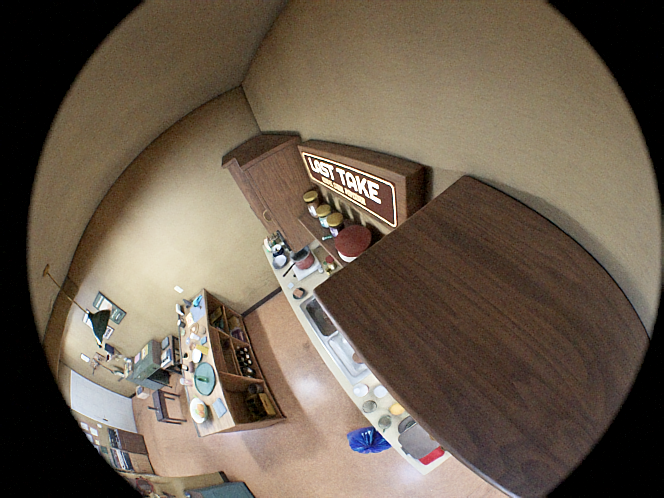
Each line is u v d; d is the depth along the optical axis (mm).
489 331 121
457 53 132
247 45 399
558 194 136
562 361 64
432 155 324
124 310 1123
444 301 154
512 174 199
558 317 93
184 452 829
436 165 332
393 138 381
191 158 1162
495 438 56
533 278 131
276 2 164
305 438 1294
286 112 748
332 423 1401
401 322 153
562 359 65
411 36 155
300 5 184
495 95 141
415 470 814
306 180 956
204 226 1578
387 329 152
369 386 968
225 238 1803
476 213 212
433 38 135
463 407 88
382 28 170
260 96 879
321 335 1278
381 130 393
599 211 72
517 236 170
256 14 194
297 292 1531
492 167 226
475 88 158
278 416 1437
